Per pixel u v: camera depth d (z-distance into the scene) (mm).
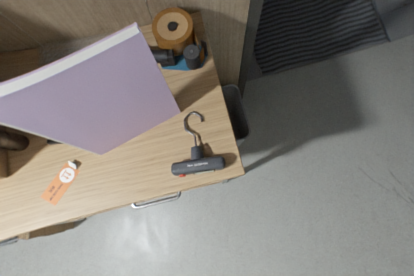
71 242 1279
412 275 1166
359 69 1392
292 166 1293
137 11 635
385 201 1231
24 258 1279
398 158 1272
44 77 315
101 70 344
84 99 381
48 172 601
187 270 1212
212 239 1236
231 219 1252
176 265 1220
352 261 1181
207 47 652
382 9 1461
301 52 1445
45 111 363
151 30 674
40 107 351
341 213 1228
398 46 1406
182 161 556
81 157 604
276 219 1239
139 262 1235
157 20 617
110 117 466
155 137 604
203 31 663
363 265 1176
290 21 1496
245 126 1112
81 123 436
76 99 372
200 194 1290
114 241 1265
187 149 592
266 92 1397
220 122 602
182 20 614
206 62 642
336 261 1183
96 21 638
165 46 611
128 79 391
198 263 1216
